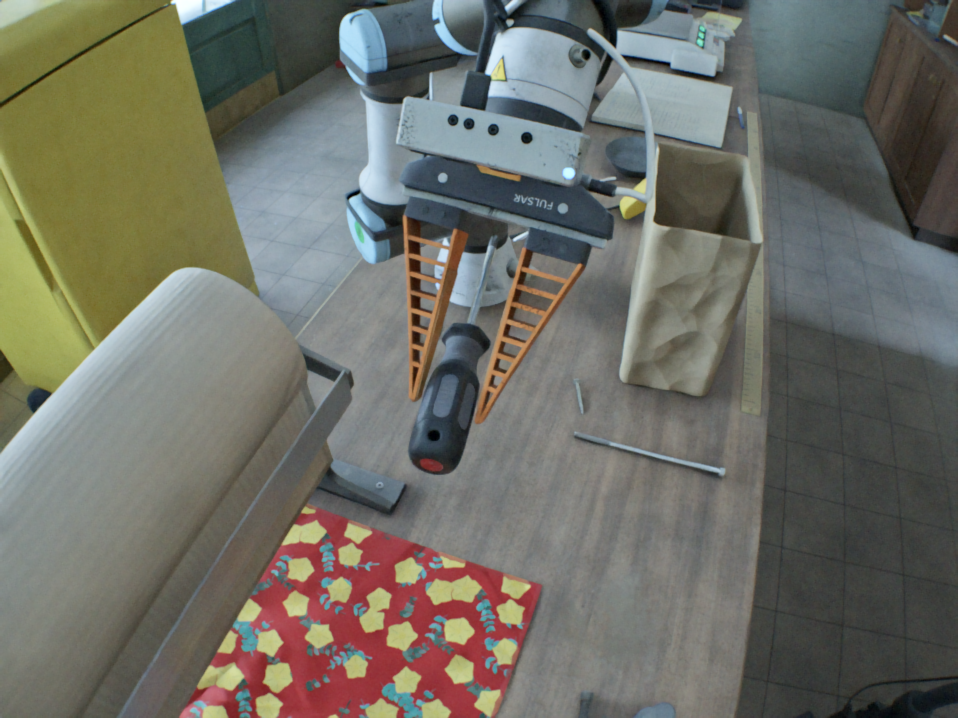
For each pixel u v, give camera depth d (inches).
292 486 17.20
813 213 108.65
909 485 64.68
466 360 14.53
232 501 15.85
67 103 47.09
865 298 90.22
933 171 93.46
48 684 9.91
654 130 50.33
